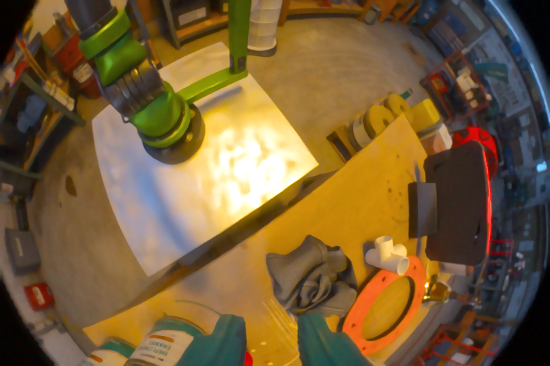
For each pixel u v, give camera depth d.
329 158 1.100
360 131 0.890
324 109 1.176
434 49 2.477
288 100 1.140
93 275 0.636
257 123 0.447
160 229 0.353
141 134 0.293
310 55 1.288
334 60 1.329
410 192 0.289
